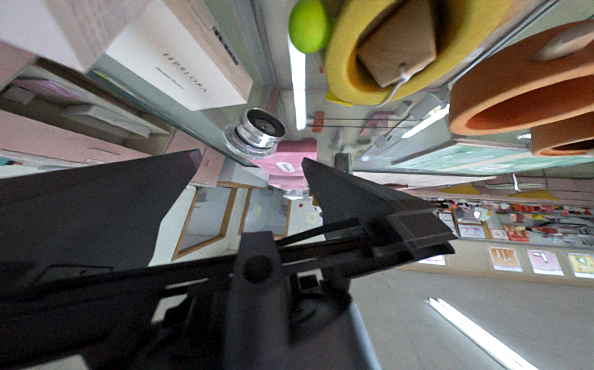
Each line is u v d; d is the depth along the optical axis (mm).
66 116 784
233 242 2840
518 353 1069
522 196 1980
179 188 71
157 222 60
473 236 2622
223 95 83
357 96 70
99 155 719
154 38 54
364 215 58
